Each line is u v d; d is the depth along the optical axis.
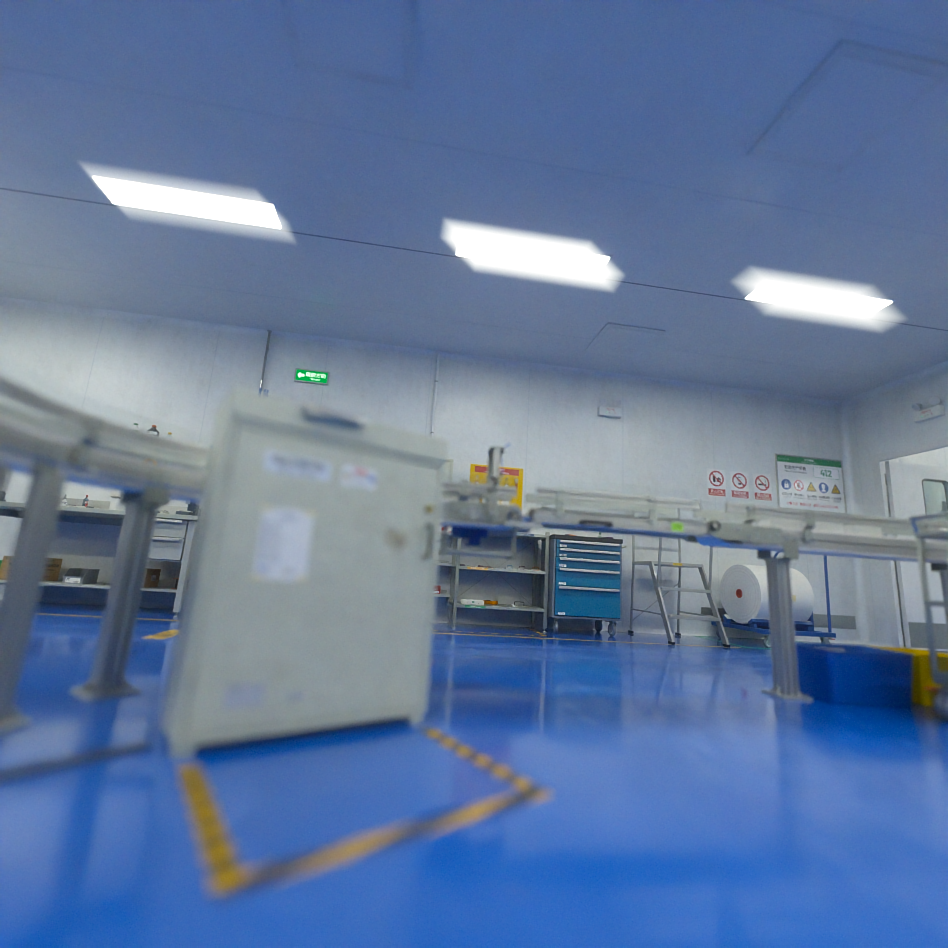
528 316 4.541
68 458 1.542
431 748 1.387
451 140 2.745
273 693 1.347
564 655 3.258
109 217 3.561
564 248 3.568
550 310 4.415
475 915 0.719
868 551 2.535
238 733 1.283
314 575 1.456
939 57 2.170
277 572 1.392
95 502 4.567
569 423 5.492
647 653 3.612
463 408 5.343
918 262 3.485
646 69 2.300
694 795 1.186
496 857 0.871
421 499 1.717
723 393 5.862
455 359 5.440
